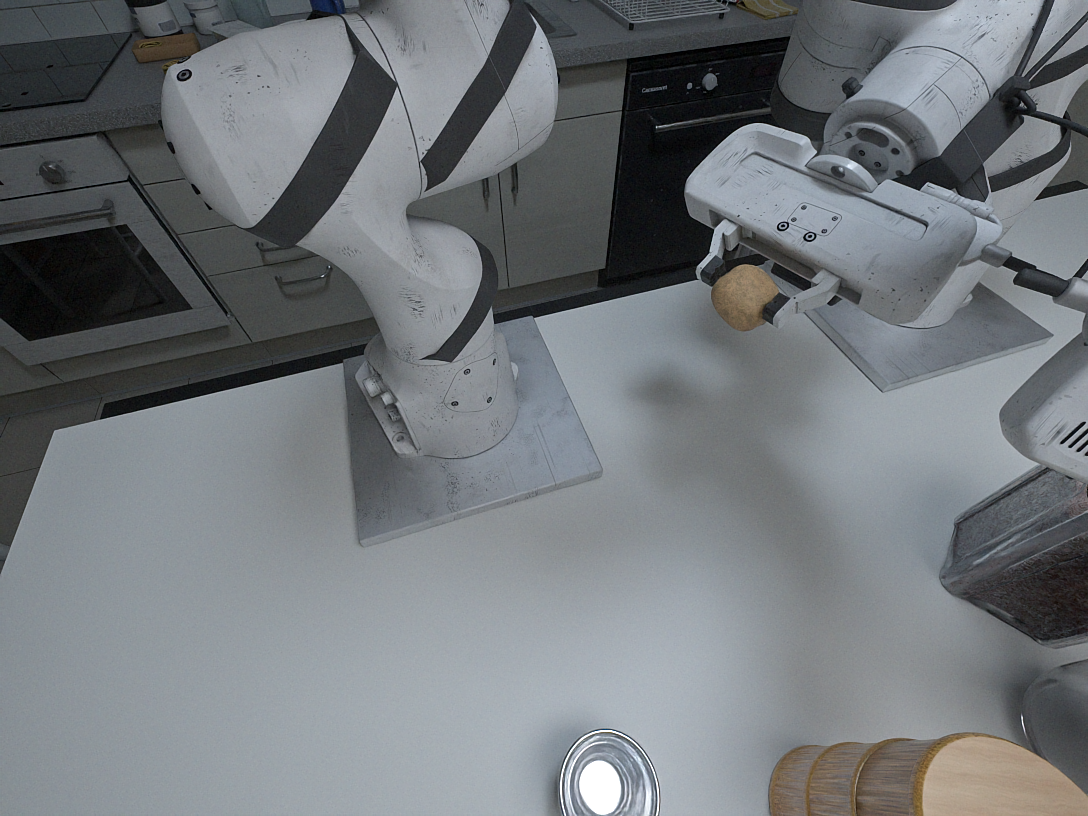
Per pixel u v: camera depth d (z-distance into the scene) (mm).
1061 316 686
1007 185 511
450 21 263
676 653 433
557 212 1639
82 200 1178
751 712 404
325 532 512
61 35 1382
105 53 1281
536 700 413
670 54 1365
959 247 297
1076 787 223
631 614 454
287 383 642
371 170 289
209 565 493
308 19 304
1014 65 315
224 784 383
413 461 543
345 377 623
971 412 587
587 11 1435
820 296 335
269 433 592
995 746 233
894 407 595
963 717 399
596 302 732
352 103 262
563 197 1602
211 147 251
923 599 456
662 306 718
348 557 494
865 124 333
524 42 295
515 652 437
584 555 490
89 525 523
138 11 1289
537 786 378
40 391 1657
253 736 402
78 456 578
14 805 378
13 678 433
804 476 539
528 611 458
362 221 308
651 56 1359
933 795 223
